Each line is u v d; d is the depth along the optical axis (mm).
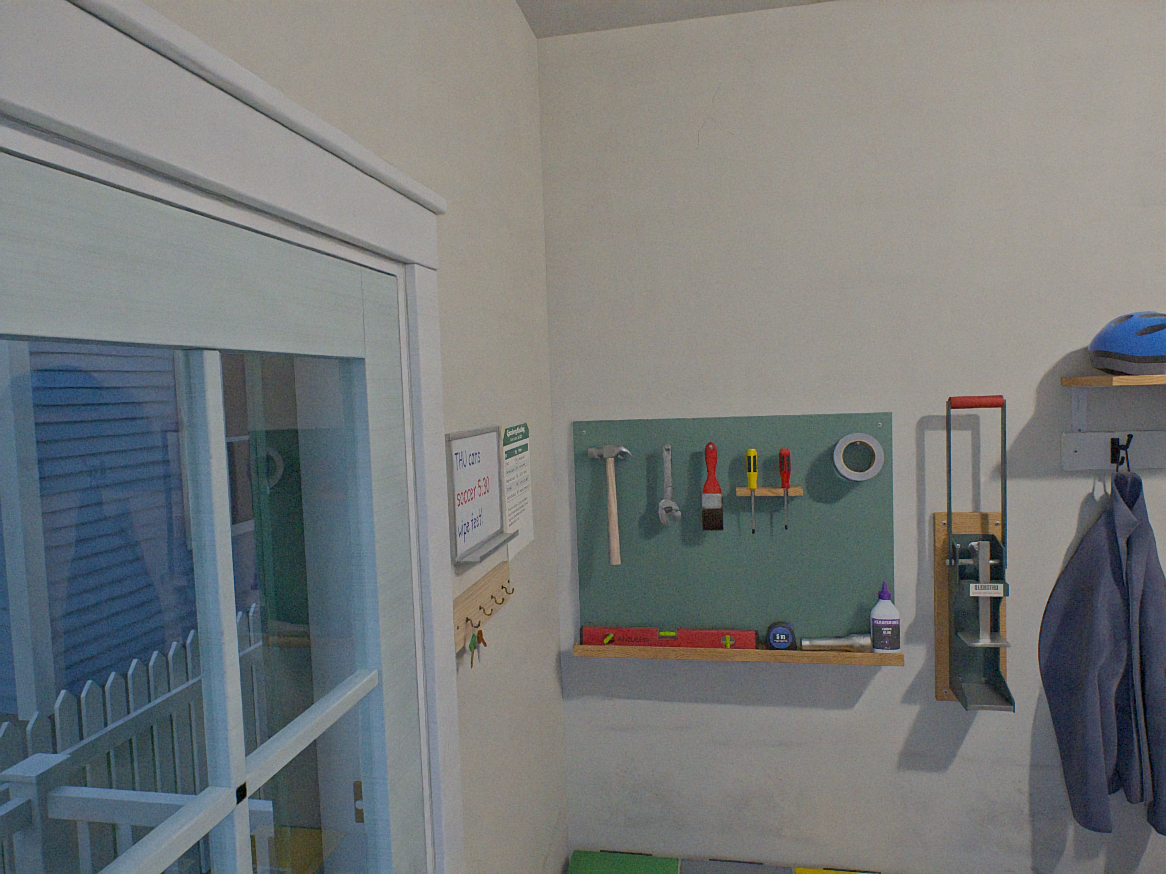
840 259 1886
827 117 1871
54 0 517
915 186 1844
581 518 2035
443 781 1178
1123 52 1743
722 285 1944
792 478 1926
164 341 641
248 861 743
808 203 1892
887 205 1858
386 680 1035
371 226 977
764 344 1933
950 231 1835
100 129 553
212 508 709
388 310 1071
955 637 1871
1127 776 1726
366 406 1004
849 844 1974
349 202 921
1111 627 1736
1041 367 1817
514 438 1681
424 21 1228
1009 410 1837
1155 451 1766
